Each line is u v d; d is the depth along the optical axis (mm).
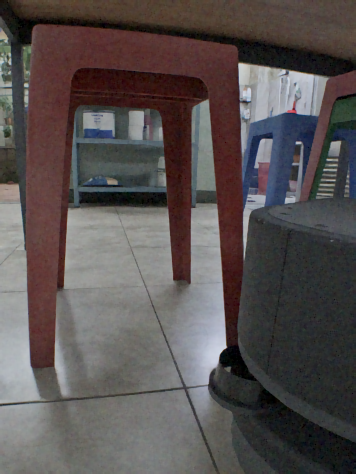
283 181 927
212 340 555
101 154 2441
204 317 640
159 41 388
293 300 185
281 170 917
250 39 993
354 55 1030
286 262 186
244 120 5846
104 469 305
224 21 871
